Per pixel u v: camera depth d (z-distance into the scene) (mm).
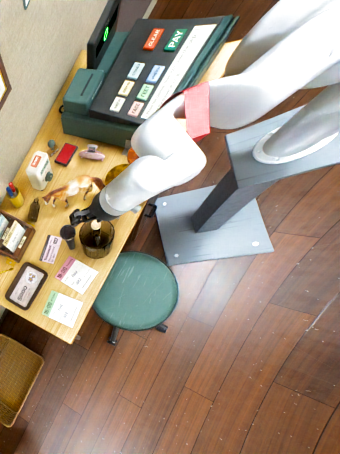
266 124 1093
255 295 1517
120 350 1656
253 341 1483
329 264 1482
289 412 1415
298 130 970
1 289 1142
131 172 526
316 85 671
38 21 952
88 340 1723
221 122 593
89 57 1028
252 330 1492
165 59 990
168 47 988
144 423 1549
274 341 1465
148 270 1203
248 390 1455
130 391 1599
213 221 1498
